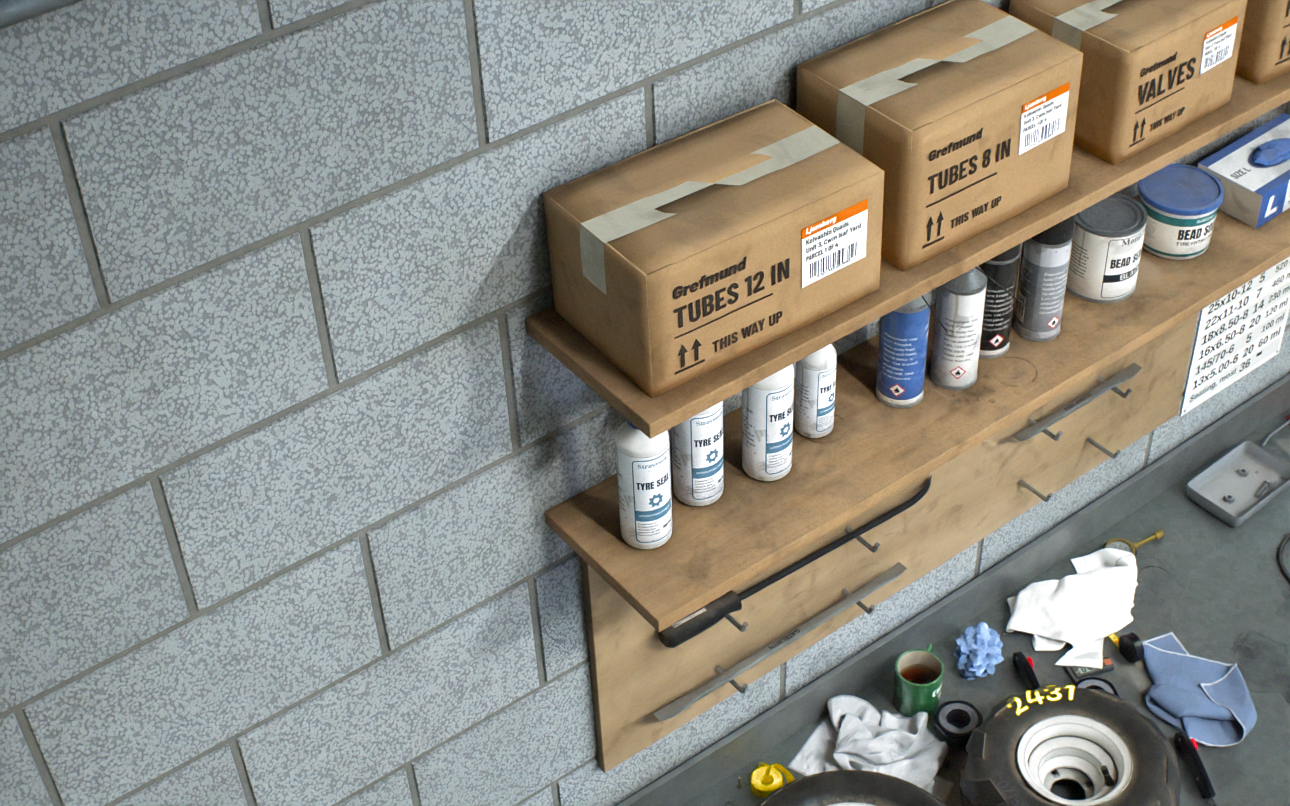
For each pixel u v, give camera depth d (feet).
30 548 6.043
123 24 5.257
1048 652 10.224
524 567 7.743
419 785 8.091
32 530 6.022
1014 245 7.310
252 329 6.160
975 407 8.035
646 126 6.841
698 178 6.678
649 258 6.290
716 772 9.547
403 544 7.195
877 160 6.913
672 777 9.298
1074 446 10.154
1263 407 11.499
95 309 5.717
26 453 5.834
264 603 6.882
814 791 8.910
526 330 6.993
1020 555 10.424
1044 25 7.581
